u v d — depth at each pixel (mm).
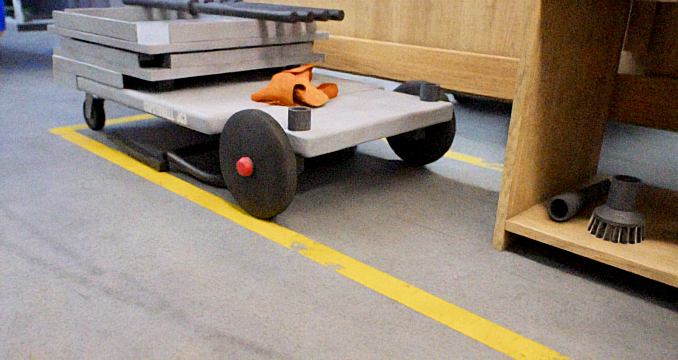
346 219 1089
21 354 688
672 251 860
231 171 1090
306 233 1026
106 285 842
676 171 1414
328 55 1665
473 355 708
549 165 1021
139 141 1542
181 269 892
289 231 1032
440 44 1423
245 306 799
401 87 1375
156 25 1590
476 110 2000
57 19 1475
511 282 880
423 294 840
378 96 1314
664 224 954
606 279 896
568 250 891
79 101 1978
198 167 1250
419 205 1164
